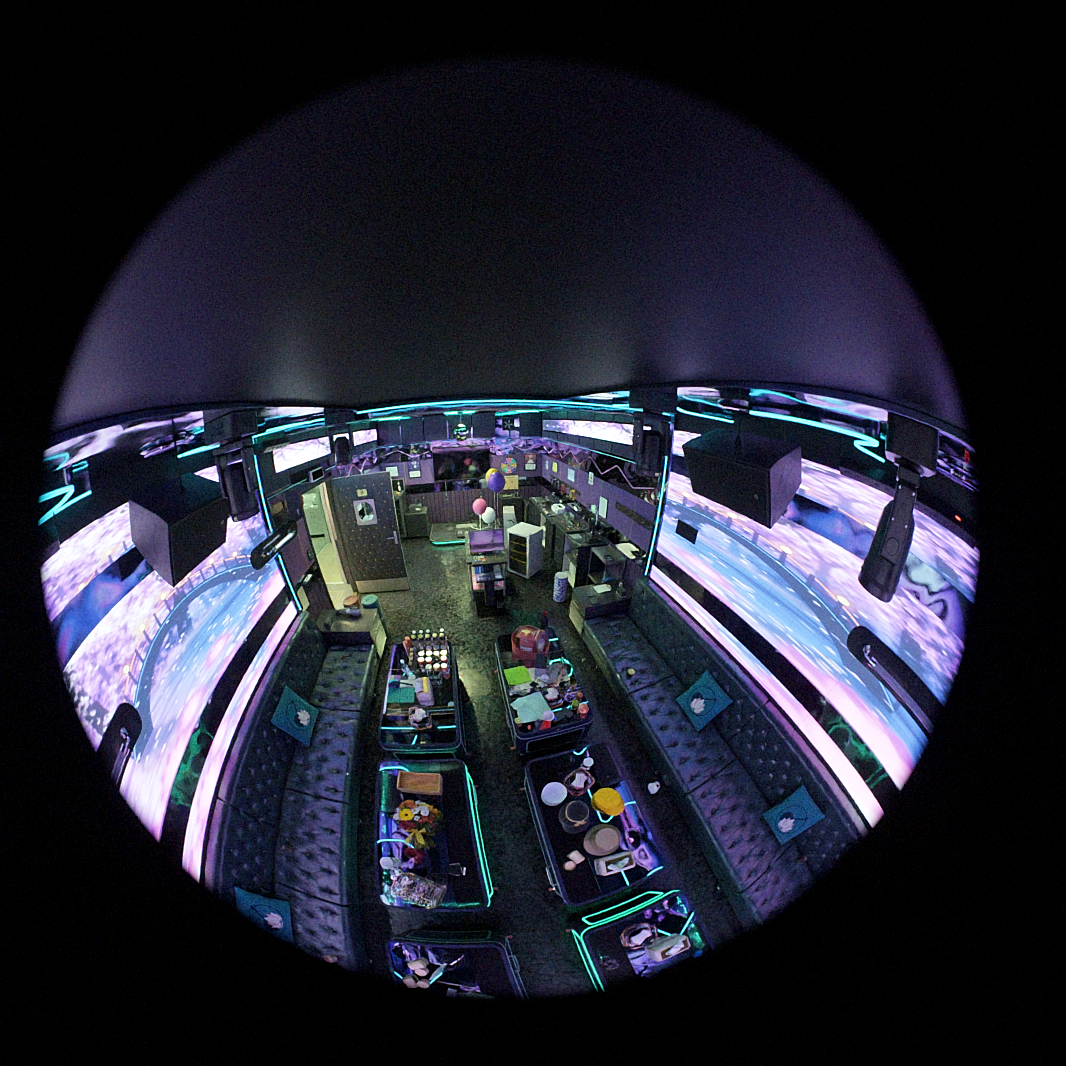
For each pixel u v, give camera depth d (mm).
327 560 5391
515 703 1985
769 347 281
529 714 1877
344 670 2324
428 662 2282
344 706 1908
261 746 996
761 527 1516
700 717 1593
